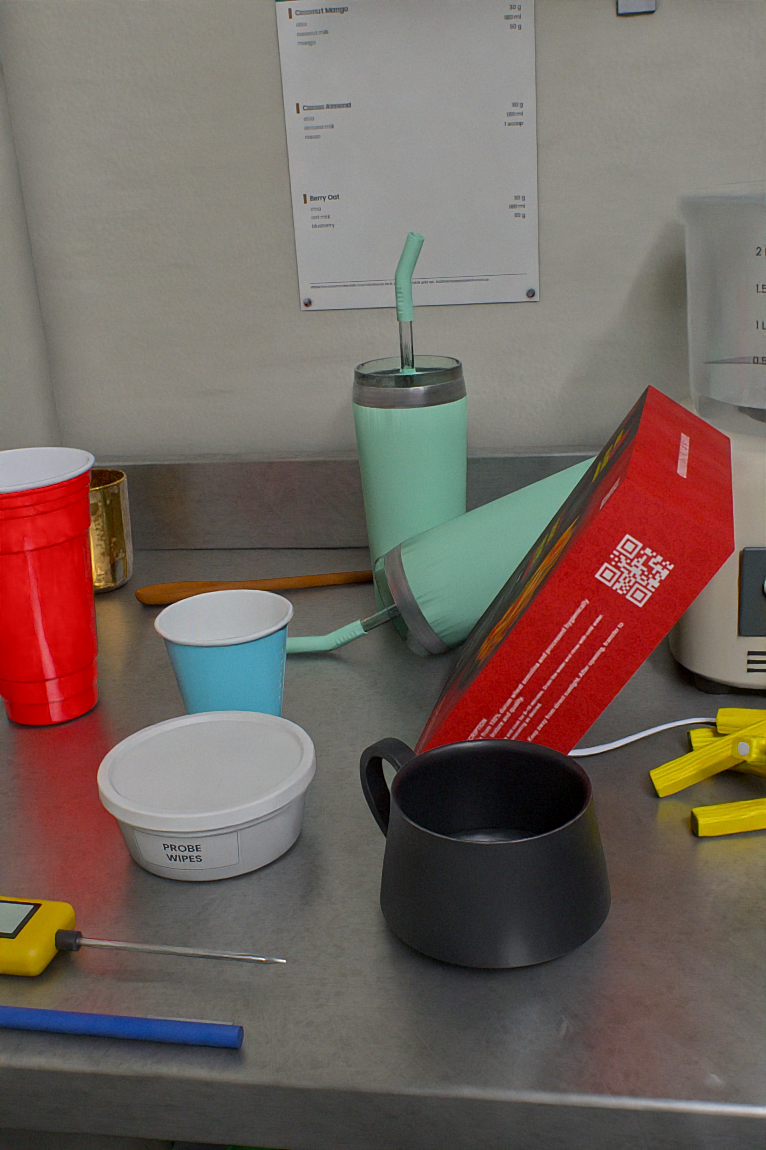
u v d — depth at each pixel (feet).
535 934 1.766
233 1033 1.696
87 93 3.495
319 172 3.467
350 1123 1.655
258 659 2.504
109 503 3.392
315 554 3.719
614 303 3.474
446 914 1.777
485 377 3.605
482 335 3.563
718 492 2.069
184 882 2.102
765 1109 1.548
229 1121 1.688
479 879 1.749
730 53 3.205
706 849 2.099
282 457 3.688
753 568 2.466
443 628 2.789
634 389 3.550
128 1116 1.714
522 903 1.754
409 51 3.319
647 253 3.412
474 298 3.524
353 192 3.472
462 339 3.576
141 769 2.188
